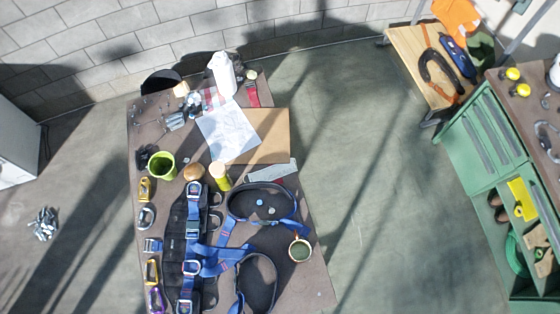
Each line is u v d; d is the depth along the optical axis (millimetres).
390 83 2375
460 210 1937
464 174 1818
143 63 2156
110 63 2041
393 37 2302
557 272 1320
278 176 1300
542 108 1288
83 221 1943
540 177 1222
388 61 2471
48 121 2299
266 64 2465
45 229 1878
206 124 1408
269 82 2388
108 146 2183
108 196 2020
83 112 2321
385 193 2003
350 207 1970
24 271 1778
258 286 1120
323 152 2133
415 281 1760
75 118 2299
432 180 2032
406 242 1864
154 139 1386
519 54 1740
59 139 2221
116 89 2304
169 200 1264
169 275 1122
